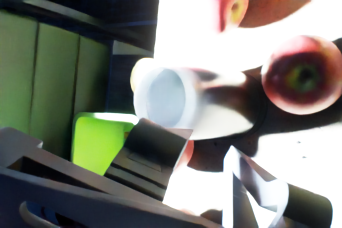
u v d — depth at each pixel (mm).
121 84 808
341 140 262
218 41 336
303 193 102
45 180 63
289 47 230
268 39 303
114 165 87
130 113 785
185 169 355
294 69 227
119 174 84
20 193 62
